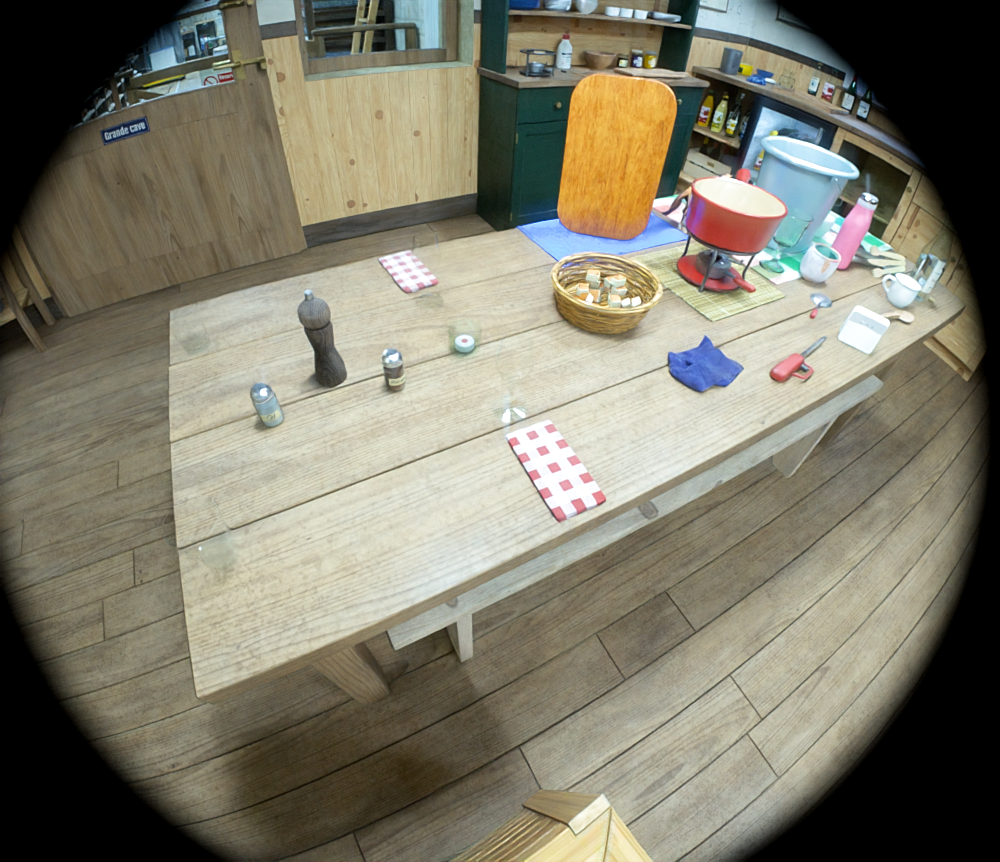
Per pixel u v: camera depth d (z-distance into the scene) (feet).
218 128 6.400
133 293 7.454
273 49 6.127
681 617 4.174
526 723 3.557
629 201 3.709
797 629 4.071
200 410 2.495
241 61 5.873
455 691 3.712
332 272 3.509
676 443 2.439
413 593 1.853
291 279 3.432
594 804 1.724
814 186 3.477
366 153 7.976
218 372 2.710
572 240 3.957
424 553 1.973
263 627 1.728
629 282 3.341
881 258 3.916
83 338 6.753
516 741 3.464
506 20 6.587
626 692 3.726
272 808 3.029
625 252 3.848
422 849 2.924
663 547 4.668
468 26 7.303
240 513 2.069
